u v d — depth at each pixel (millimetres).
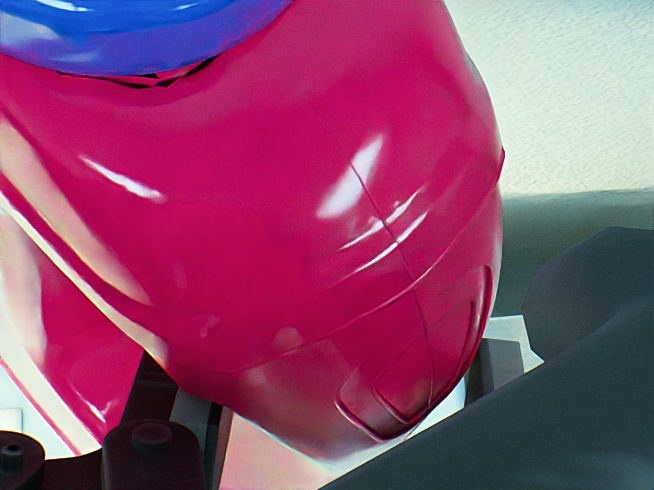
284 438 209
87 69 174
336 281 186
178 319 186
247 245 181
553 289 70
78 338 303
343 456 221
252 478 282
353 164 185
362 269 187
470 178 197
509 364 230
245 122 181
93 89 177
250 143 180
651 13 588
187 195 178
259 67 183
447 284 201
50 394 324
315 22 187
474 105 202
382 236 188
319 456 218
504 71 633
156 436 192
